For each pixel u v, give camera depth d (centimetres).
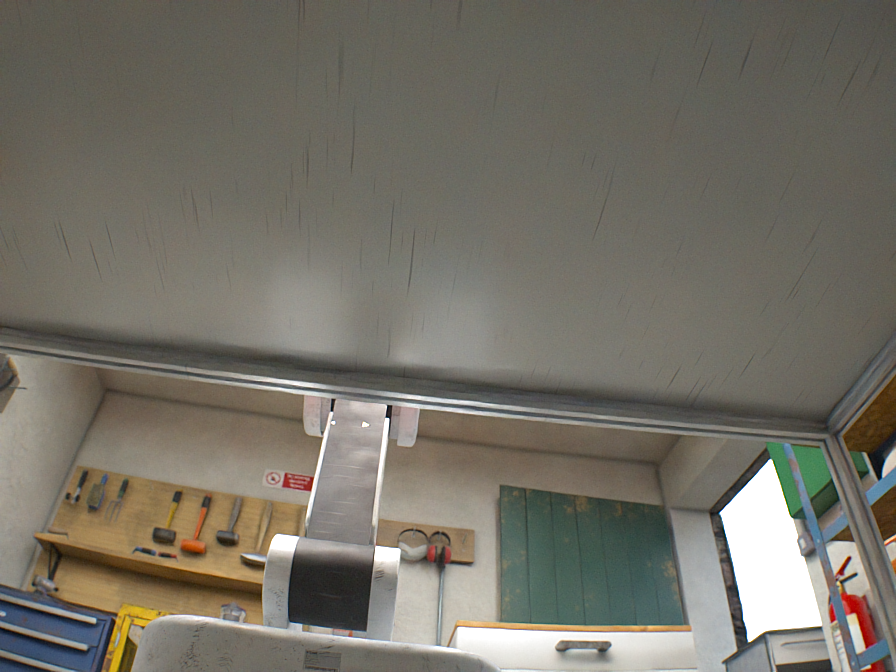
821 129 60.7
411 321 86.1
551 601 303.9
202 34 57.8
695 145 64.2
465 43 58.1
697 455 337.5
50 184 71.3
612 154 66.0
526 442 379.4
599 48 57.4
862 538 83.4
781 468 234.6
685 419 94.7
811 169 64.5
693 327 84.0
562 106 62.4
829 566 158.4
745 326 83.2
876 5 49.7
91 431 343.2
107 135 66.3
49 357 91.1
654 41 56.2
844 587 188.6
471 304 83.3
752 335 84.4
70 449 321.5
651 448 379.4
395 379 93.9
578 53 58.0
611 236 74.0
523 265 78.1
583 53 57.9
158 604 277.8
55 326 90.5
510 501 342.0
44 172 69.9
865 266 73.7
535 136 65.2
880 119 58.6
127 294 84.8
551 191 70.1
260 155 68.3
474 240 75.8
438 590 312.1
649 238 73.8
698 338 85.4
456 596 311.1
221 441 355.2
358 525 93.3
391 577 85.2
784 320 81.9
